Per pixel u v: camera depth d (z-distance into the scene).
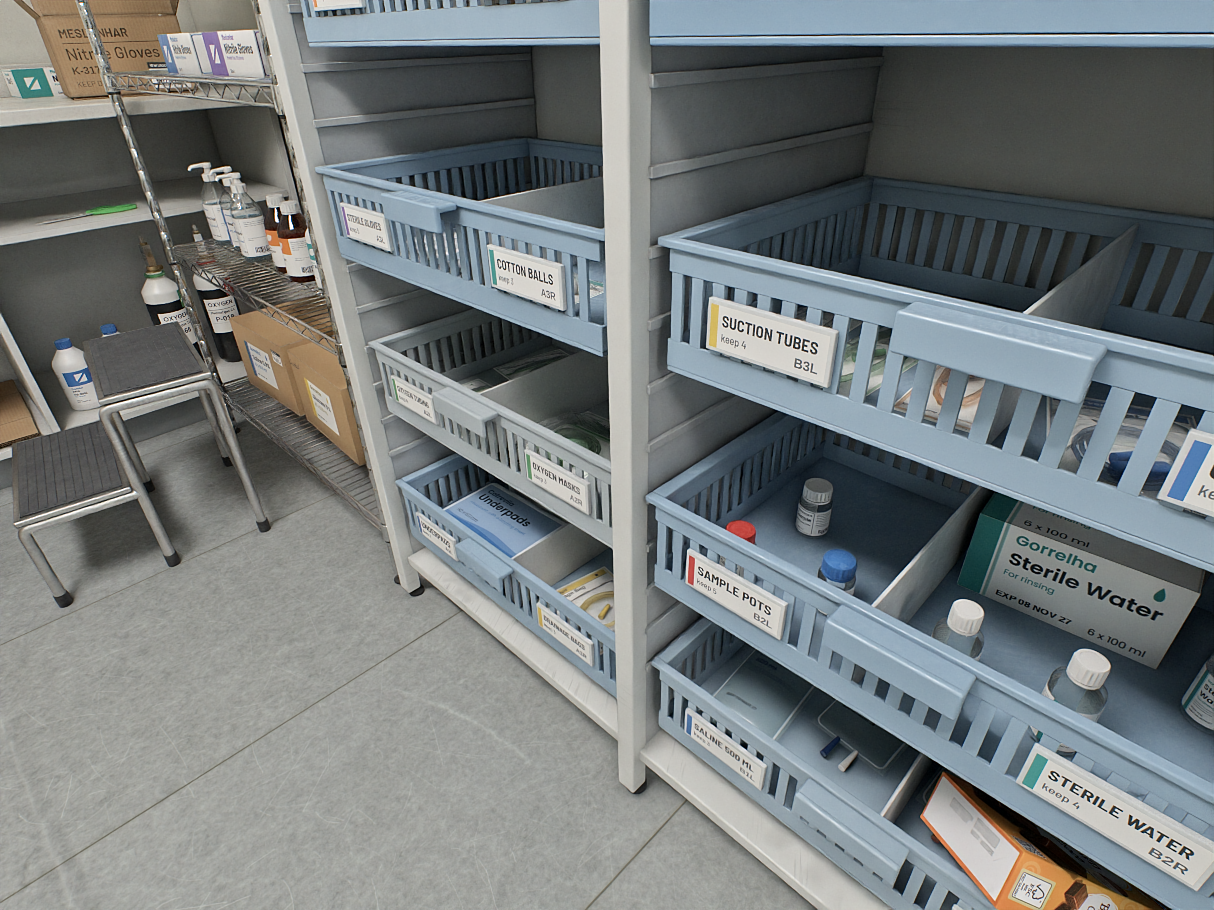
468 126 1.153
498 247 0.755
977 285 0.811
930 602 0.782
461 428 1.146
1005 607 0.773
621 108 0.553
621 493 0.761
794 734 0.957
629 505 0.760
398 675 1.279
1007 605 0.774
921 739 0.620
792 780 0.898
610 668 1.000
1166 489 0.412
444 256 0.849
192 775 1.111
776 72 0.660
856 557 0.851
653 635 0.913
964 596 0.789
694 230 0.636
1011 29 0.358
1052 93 0.706
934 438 0.512
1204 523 0.410
